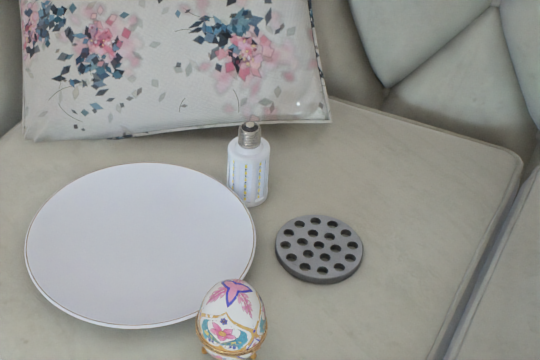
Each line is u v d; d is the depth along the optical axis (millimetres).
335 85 1164
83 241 935
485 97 1053
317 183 990
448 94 1075
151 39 998
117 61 1017
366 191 976
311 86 979
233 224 923
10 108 1158
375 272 883
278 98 984
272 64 970
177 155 1044
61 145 1081
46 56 1056
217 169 1020
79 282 889
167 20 988
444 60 1069
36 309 882
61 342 851
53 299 853
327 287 874
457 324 879
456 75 1056
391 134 1049
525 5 970
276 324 844
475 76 1043
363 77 1156
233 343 747
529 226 921
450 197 961
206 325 752
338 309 853
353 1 1086
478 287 893
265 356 817
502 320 830
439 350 842
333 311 851
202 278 877
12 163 1068
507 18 1005
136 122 1044
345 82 1157
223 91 992
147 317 835
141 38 1002
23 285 908
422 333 833
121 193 986
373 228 929
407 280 875
